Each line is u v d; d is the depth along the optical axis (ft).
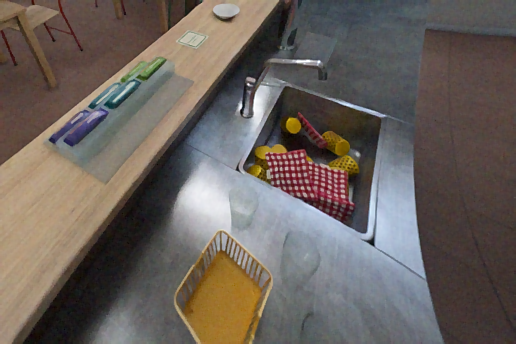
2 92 8.362
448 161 6.340
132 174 2.180
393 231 2.529
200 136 3.258
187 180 2.868
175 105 2.692
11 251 1.866
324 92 3.717
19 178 2.211
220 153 3.083
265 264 2.337
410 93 3.664
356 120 3.593
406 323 2.194
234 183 2.828
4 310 1.694
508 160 6.451
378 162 2.972
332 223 2.549
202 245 2.441
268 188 2.782
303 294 2.220
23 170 2.259
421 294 2.294
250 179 2.854
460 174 6.158
